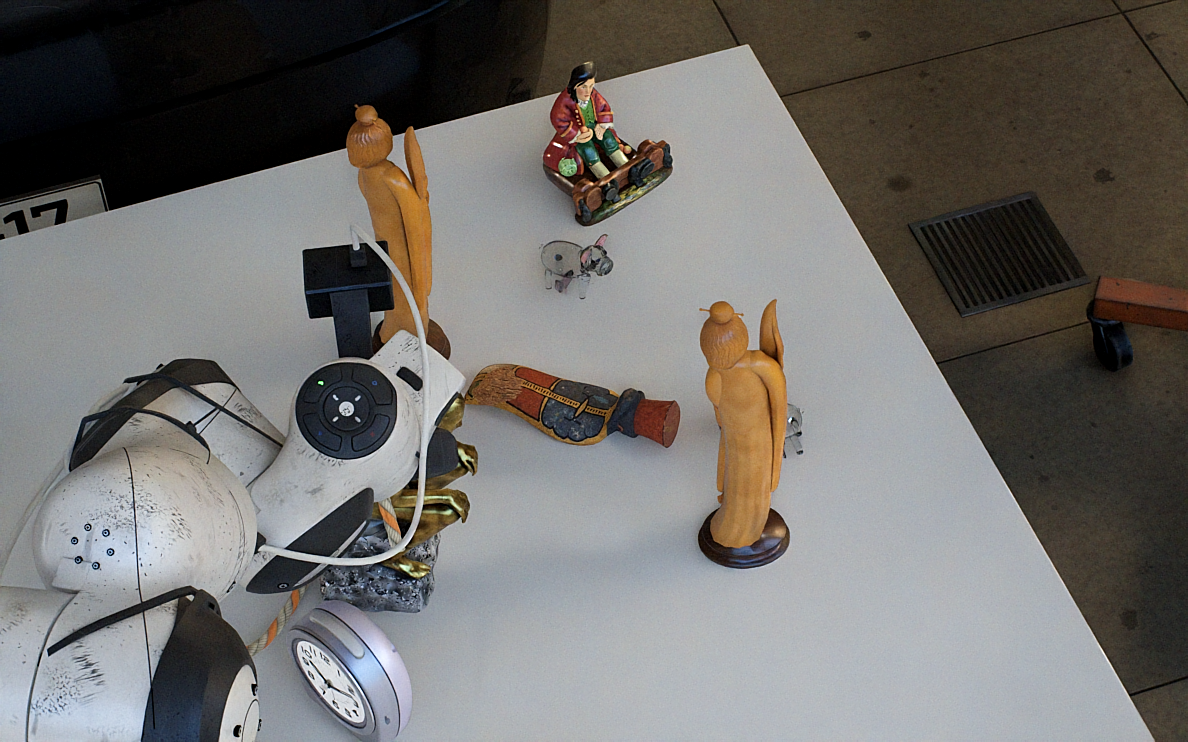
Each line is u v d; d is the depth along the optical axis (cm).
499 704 218.5
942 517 230.1
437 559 229.7
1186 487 332.5
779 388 212.9
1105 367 347.5
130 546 140.5
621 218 258.7
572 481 235.2
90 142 285.5
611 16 404.3
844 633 221.8
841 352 244.6
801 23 400.8
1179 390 344.2
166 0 277.9
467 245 257.2
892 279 361.3
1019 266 361.6
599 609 224.9
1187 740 305.6
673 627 223.2
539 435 239.3
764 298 250.0
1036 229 366.5
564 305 250.7
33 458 240.4
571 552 229.5
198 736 133.4
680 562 228.1
